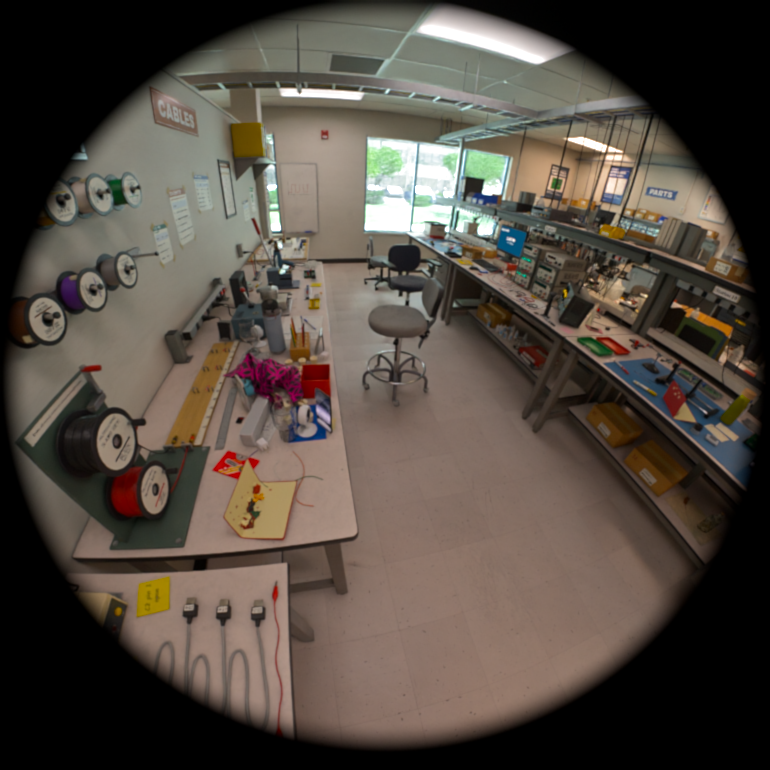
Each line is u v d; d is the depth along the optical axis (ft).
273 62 7.181
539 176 17.352
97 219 2.331
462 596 3.905
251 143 7.009
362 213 16.895
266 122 12.832
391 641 3.389
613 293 7.927
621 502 5.209
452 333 10.991
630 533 4.637
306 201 15.754
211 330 4.861
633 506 5.115
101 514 1.677
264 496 2.419
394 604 3.797
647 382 4.272
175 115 3.675
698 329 5.025
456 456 6.175
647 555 4.252
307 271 7.632
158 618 1.534
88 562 1.785
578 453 6.321
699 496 5.194
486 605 3.790
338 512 2.364
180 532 2.039
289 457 2.799
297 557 4.272
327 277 15.877
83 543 1.820
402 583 4.052
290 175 14.708
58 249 1.873
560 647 3.244
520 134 15.251
